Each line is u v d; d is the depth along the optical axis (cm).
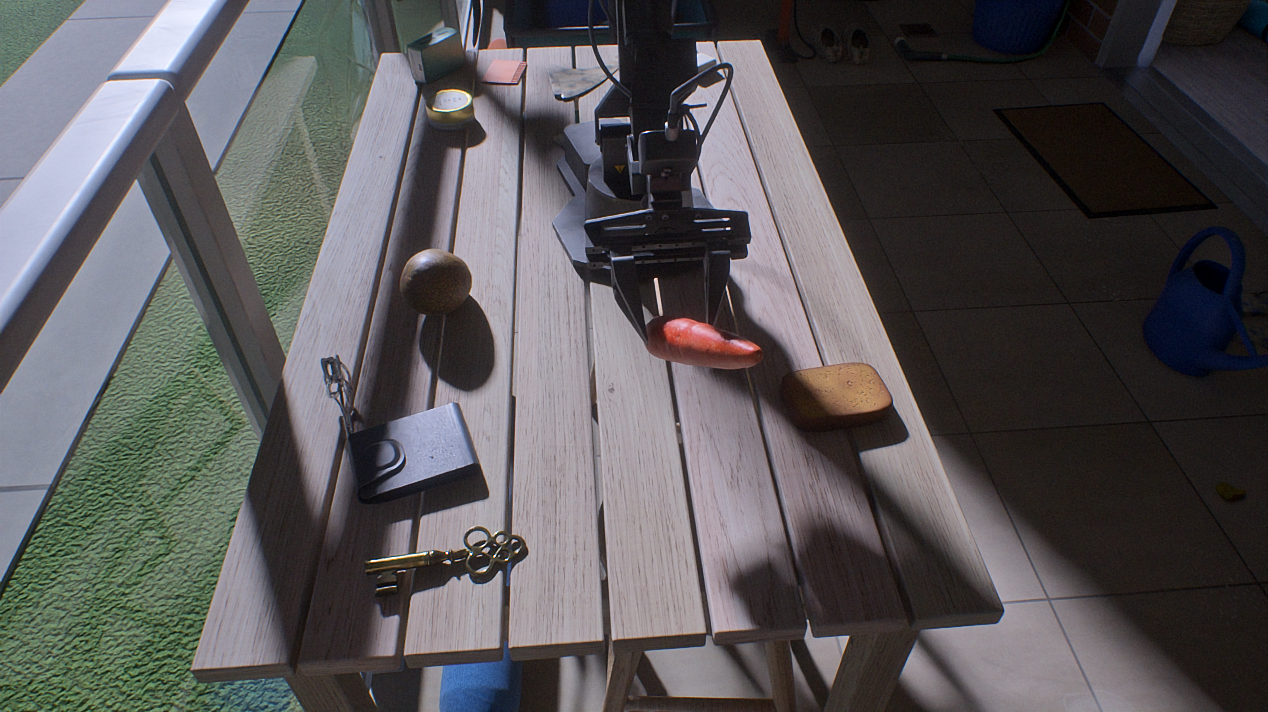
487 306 98.7
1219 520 166.5
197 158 81.5
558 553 74.8
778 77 302.8
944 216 241.0
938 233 235.1
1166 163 260.8
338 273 103.2
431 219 111.3
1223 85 299.1
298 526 76.8
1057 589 155.7
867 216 241.0
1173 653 146.6
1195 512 167.9
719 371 91.1
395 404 87.6
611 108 97.1
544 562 74.2
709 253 75.2
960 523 77.0
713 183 117.4
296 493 79.5
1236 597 154.4
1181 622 150.8
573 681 143.3
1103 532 164.6
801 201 114.2
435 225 110.3
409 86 138.2
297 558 74.4
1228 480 173.6
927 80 301.2
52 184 62.4
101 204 62.9
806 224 110.4
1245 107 287.5
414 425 83.3
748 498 79.1
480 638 69.0
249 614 70.5
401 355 92.9
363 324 96.6
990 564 159.5
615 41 210.3
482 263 104.6
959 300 214.6
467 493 79.5
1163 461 177.2
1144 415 186.5
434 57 136.8
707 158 122.1
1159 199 245.7
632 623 70.0
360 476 78.5
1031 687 142.4
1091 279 220.6
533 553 74.8
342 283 101.8
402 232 109.2
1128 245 231.2
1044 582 156.7
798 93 294.1
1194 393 191.2
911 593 71.9
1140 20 296.4
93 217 61.7
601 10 260.6
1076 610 152.6
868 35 316.4
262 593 72.0
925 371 196.4
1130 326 207.5
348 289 101.0
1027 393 191.3
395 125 129.1
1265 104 289.1
